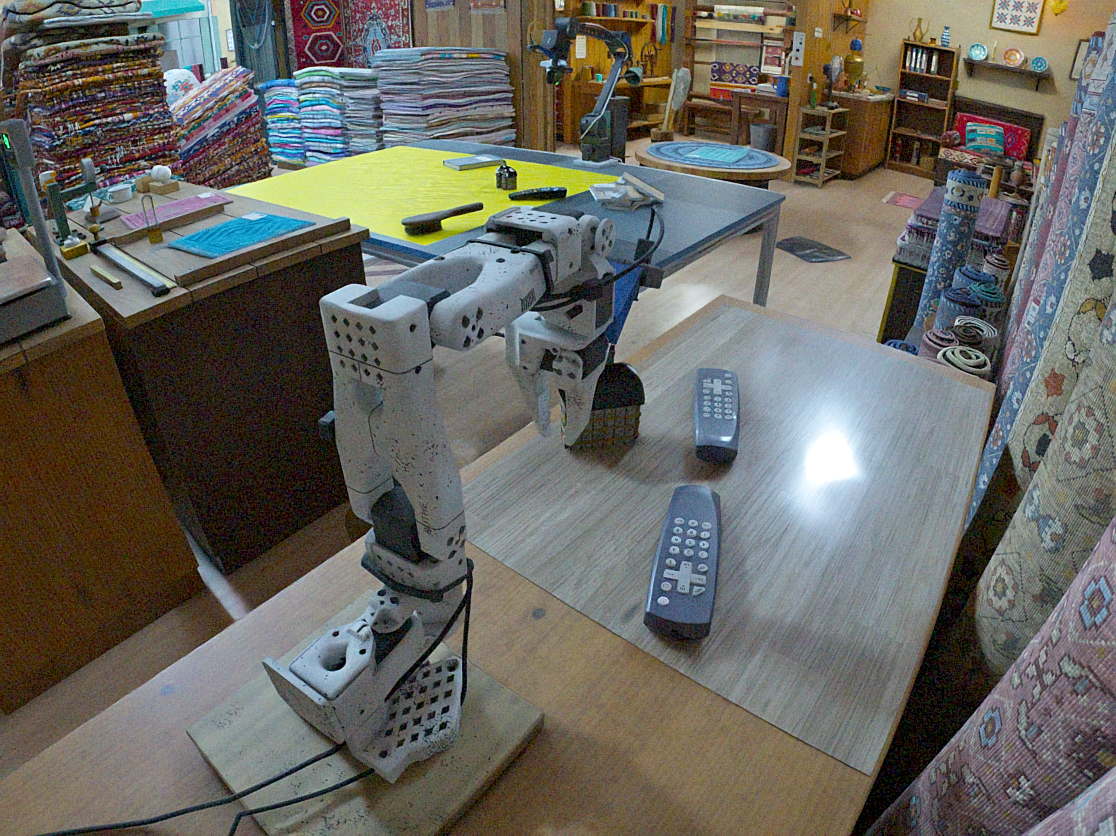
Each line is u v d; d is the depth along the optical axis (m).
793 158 5.407
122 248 1.587
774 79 5.202
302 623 0.439
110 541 1.308
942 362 1.006
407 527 0.326
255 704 0.363
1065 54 4.883
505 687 0.383
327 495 1.820
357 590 0.468
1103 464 0.324
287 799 0.311
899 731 0.556
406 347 0.266
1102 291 0.484
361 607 0.435
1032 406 0.593
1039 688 0.235
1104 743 0.200
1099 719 0.200
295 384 1.603
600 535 0.518
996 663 0.425
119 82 2.471
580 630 0.438
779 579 0.472
